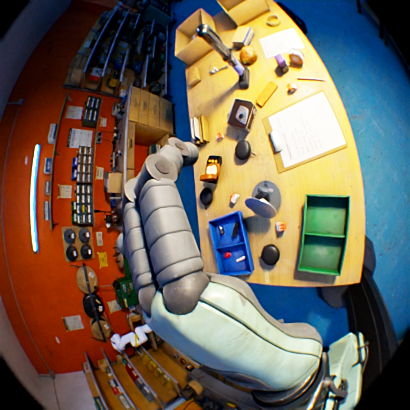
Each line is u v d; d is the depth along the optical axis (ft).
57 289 3.721
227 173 2.282
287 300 3.722
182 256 0.180
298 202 1.558
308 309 3.162
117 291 4.829
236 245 2.156
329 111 1.170
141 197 0.235
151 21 7.377
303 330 0.177
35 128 3.460
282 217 1.703
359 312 1.036
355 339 0.344
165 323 0.164
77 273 4.546
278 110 1.661
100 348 4.283
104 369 3.385
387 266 1.349
